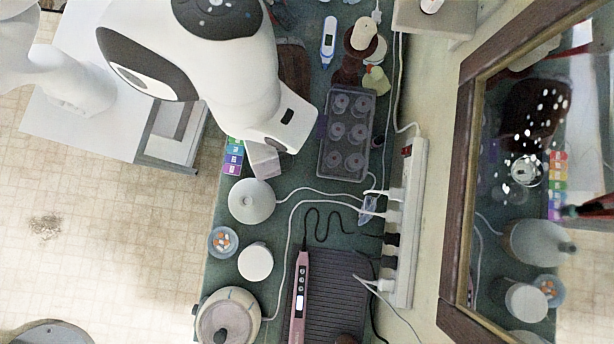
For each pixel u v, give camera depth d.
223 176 0.835
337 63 0.869
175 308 1.586
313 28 0.879
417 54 0.805
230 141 0.819
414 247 0.616
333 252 0.812
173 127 1.429
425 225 0.604
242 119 0.346
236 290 0.755
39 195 1.644
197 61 0.262
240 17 0.246
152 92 0.323
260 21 0.257
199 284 1.599
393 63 0.866
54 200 1.641
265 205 0.723
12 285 1.597
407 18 0.492
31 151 1.668
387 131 0.849
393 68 0.863
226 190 0.832
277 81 0.356
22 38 0.706
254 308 0.734
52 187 1.648
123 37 0.277
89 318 1.580
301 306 0.743
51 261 1.609
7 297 1.591
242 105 0.320
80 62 0.917
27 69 0.738
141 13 0.268
